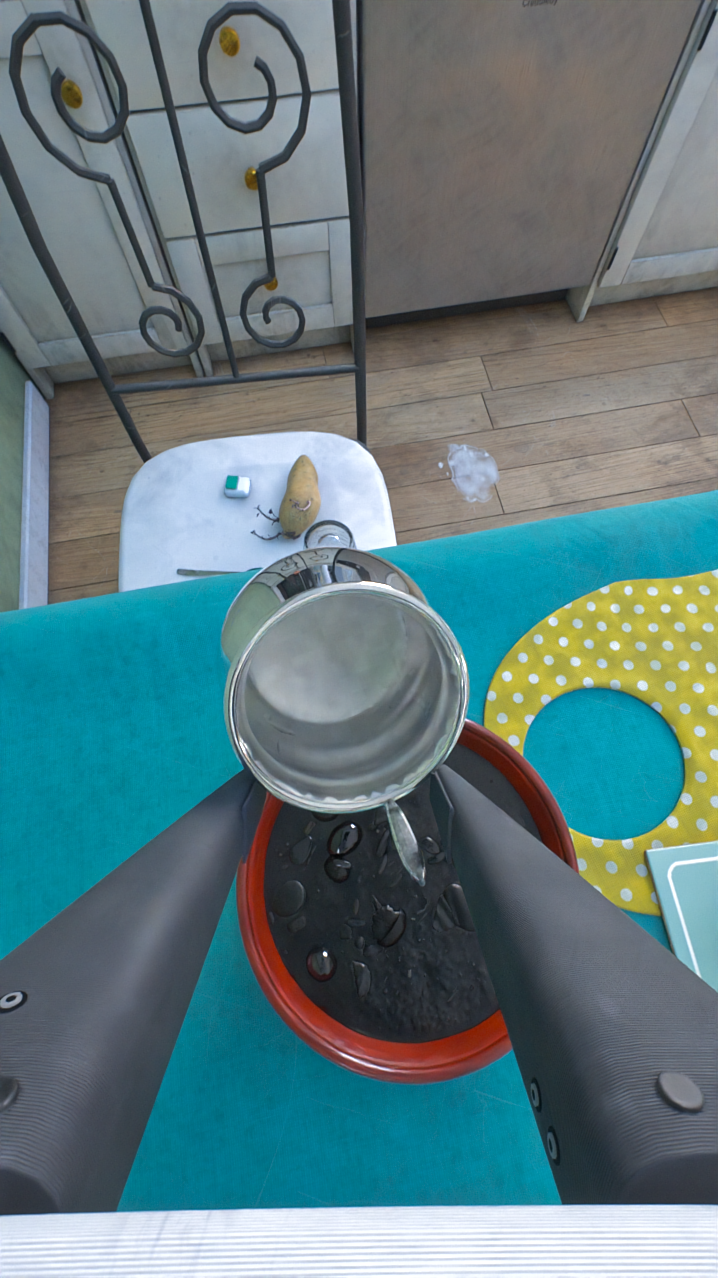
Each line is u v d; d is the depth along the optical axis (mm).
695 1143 56
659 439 1406
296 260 1232
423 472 1370
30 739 377
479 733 316
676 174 1226
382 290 1340
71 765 371
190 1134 300
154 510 786
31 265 1141
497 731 376
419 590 172
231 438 838
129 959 81
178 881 102
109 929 87
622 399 1453
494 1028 272
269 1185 293
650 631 404
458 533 1306
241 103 966
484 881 109
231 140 1008
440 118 1048
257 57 503
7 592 1112
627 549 417
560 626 403
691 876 340
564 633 402
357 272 658
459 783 156
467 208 1205
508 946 92
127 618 395
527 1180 294
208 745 376
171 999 85
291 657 199
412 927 296
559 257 1352
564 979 78
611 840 351
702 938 328
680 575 418
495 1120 303
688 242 1382
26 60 876
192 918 97
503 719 380
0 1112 57
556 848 300
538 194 1208
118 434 1411
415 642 201
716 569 421
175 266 1187
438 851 308
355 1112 304
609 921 91
